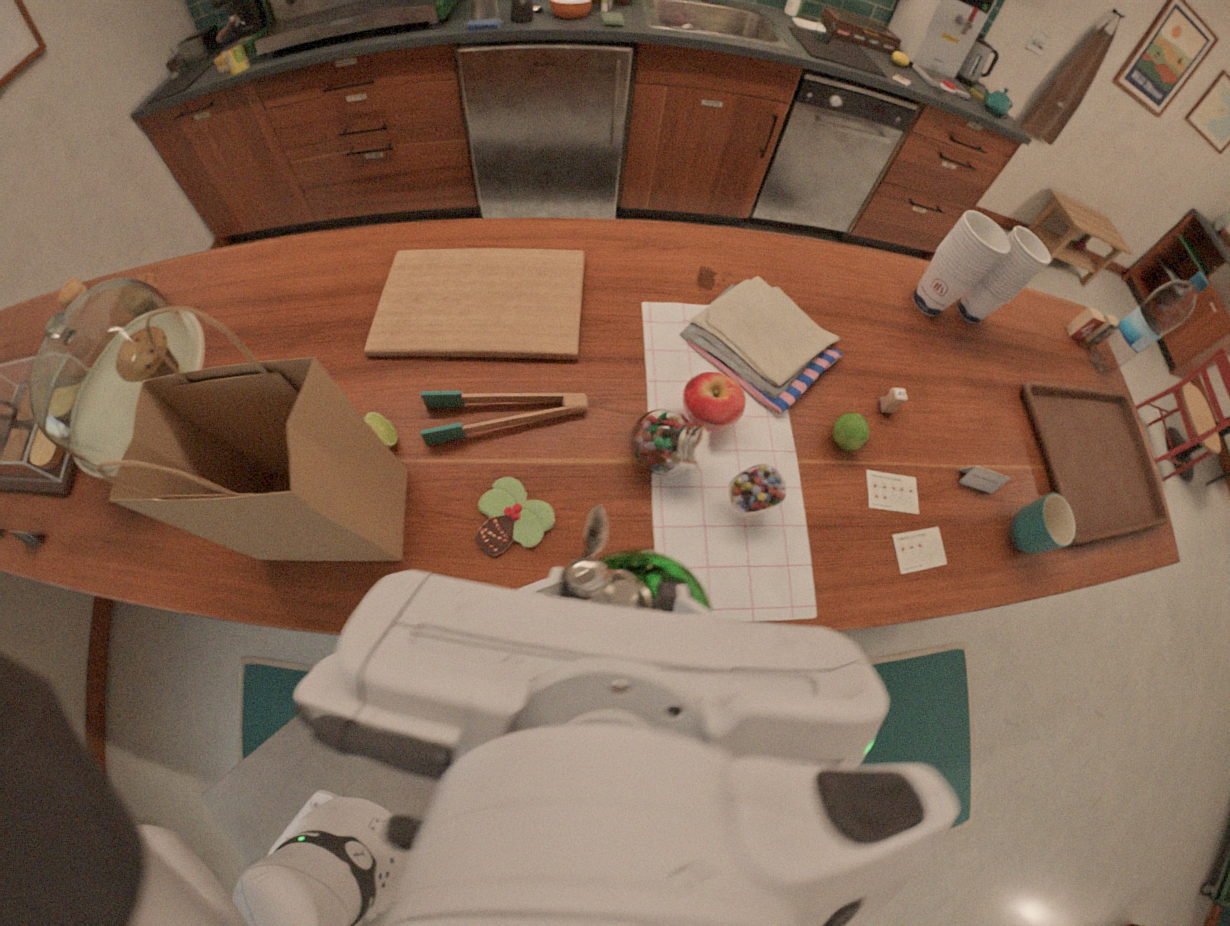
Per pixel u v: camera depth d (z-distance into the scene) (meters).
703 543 0.579
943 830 0.081
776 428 0.642
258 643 1.281
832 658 0.173
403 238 0.729
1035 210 2.221
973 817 1.198
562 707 0.138
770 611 0.552
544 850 0.065
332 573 0.530
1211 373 2.015
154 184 1.284
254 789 0.475
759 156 1.641
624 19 1.210
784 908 0.063
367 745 0.118
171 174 1.364
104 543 0.500
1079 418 0.715
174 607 0.486
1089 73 1.242
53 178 0.784
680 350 0.675
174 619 1.263
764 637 0.186
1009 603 0.575
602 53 1.222
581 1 1.155
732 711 0.130
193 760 1.097
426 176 1.687
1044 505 0.582
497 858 0.064
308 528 0.390
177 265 0.695
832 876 0.069
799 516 0.599
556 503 0.585
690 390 0.590
